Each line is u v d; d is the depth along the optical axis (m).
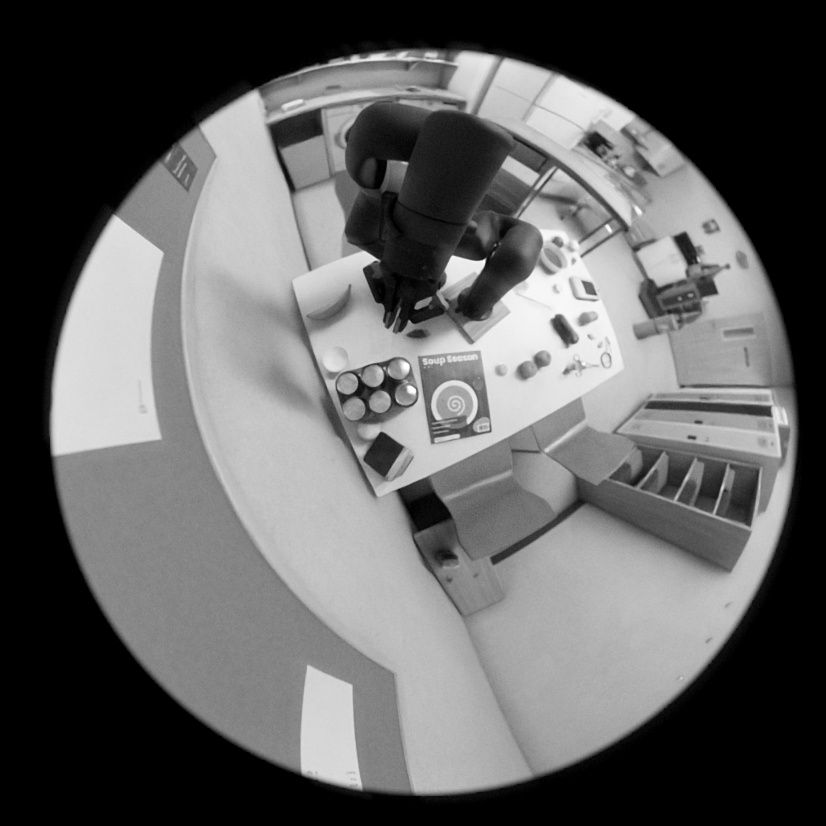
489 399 0.683
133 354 0.052
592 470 0.795
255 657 0.057
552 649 0.603
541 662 0.556
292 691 0.053
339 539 0.320
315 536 0.257
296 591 0.143
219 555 0.092
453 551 1.013
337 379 0.496
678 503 0.636
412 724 0.097
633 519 1.028
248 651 0.057
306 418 0.414
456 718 0.161
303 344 0.568
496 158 0.075
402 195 0.121
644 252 1.456
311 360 0.602
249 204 0.269
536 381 0.707
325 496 0.352
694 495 0.599
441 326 0.642
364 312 0.602
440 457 0.671
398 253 0.173
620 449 0.791
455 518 0.870
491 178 0.097
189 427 0.109
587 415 1.622
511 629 0.859
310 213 1.117
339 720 0.051
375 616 0.267
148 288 0.055
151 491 0.057
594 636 0.532
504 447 1.003
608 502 1.289
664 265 1.261
